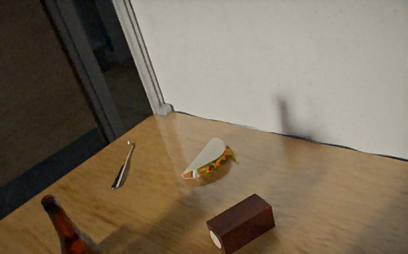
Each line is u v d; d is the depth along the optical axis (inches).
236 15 38.25
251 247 32.09
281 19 35.64
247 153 42.17
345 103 36.67
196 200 38.07
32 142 99.37
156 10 44.54
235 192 37.73
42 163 102.46
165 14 43.94
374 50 32.09
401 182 34.03
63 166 106.71
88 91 107.37
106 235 37.00
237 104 45.38
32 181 101.81
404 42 30.43
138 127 51.89
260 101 42.75
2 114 92.87
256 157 41.28
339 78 35.58
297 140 42.02
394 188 33.67
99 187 43.27
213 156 40.91
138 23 47.52
